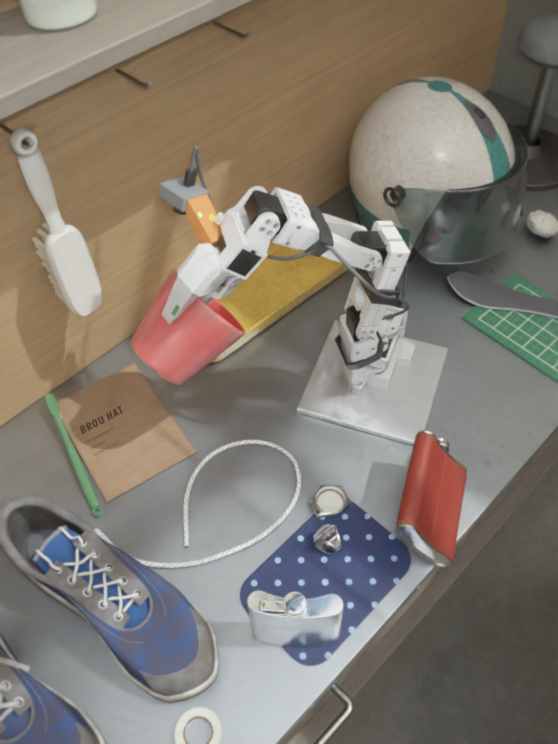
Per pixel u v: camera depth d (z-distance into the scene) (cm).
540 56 104.2
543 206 116.0
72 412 92.1
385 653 129.3
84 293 80.3
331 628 68.1
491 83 142.7
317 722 122.3
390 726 141.2
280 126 98.7
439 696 144.5
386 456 86.9
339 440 88.6
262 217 64.2
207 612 75.4
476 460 86.1
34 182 68.4
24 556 76.6
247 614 75.1
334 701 124.4
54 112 71.2
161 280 98.7
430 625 153.7
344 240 70.0
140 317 99.9
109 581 70.0
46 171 68.8
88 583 68.3
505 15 131.2
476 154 93.3
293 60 92.9
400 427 88.4
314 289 103.1
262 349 98.3
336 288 105.4
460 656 149.4
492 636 151.8
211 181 94.6
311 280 106.2
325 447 88.0
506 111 134.1
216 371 96.1
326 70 99.1
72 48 56.7
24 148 66.0
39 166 67.8
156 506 83.5
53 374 93.2
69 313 89.0
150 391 93.9
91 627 74.7
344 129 110.5
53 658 72.7
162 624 68.8
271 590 76.5
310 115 102.2
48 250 74.0
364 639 73.1
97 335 95.3
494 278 105.8
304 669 71.4
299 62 94.0
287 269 107.9
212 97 86.1
